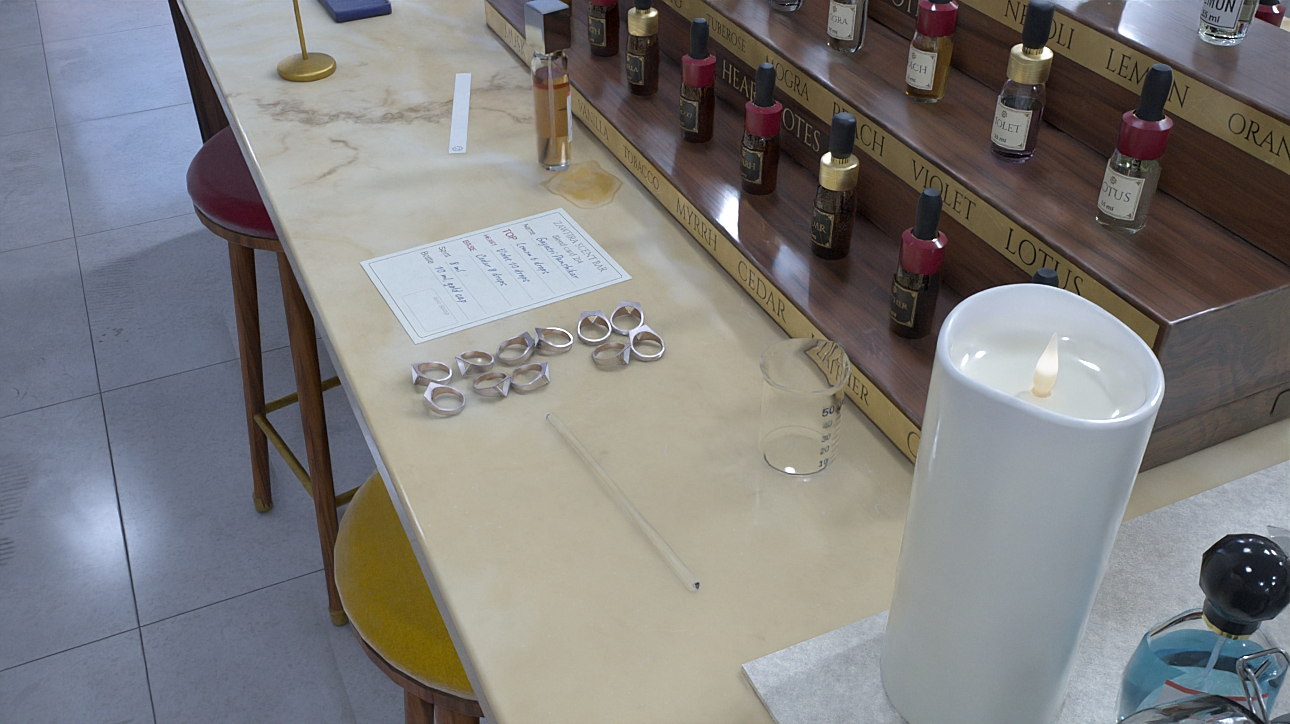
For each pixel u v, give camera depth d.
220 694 1.628
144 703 1.616
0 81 3.250
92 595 1.771
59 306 2.380
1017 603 0.430
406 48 1.079
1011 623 0.436
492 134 0.940
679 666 0.524
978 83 0.776
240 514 1.907
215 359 2.238
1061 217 0.637
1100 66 0.676
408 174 0.887
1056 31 0.700
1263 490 0.608
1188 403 0.604
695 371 0.694
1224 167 0.617
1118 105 0.672
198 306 2.379
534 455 0.635
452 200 0.856
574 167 0.896
